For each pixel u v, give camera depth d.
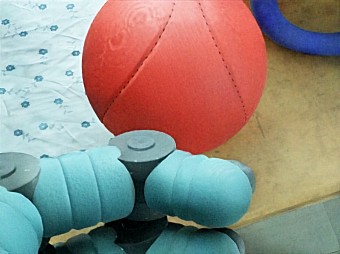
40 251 0.081
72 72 0.207
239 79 0.146
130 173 0.079
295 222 0.911
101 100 0.152
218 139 0.157
